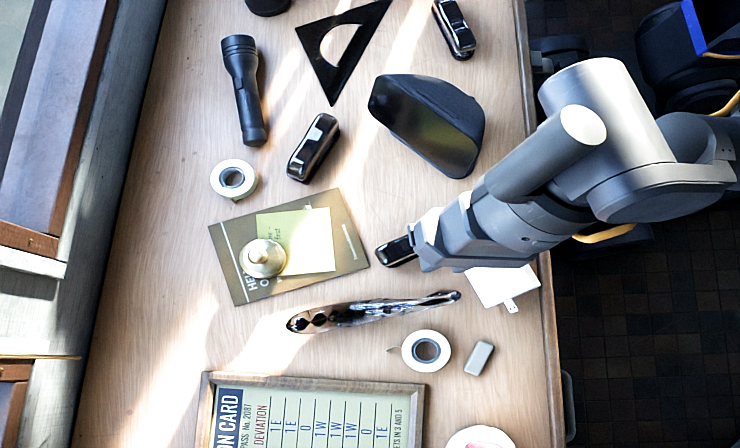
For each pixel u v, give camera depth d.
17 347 0.730
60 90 0.818
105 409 0.880
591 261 1.775
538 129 0.490
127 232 0.935
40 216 0.781
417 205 0.917
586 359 1.718
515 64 0.956
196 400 0.875
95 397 0.884
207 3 1.011
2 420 0.728
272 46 0.987
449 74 0.959
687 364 1.698
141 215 0.939
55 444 0.842
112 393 0.884
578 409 1.690
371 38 0.980
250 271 0.890
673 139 0.566
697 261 1.757
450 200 0.916
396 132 0.863
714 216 1.782
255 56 0.953
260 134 0.928
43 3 0.849
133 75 0.951
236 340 0.890
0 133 0.810
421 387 0.850
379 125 0.948
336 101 0.960
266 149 0.950
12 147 0.804
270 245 0.896
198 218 0.933
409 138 0.854
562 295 1.760
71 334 0.859
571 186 0.511
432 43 0.972
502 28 0.970
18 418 0.748
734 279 1.740
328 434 0.851
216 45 0.994
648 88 1.699
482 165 0.925
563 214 0.538
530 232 0.564
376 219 0.916
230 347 0.889
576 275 1.769
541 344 0.864
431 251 0.635
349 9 0.993
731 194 1.623
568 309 1.750
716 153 0.524
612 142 0.485
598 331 1.732
